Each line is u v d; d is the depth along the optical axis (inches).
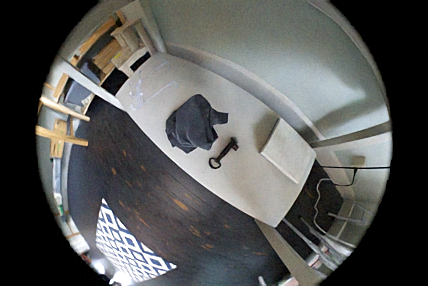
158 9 10.06
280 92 17.70
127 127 24.33
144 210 20.23
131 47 16.99
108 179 21.41
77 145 23.44
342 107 8.11
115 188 21.00
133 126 24.31
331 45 3.66
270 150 15.20
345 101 6.99
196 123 16.33
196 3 8.08
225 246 18.41
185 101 18.80
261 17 7.10
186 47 21.04
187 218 20.19
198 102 18.56
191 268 16.09
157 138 17.61
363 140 4.52
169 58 21.40
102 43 16.22
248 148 17.19
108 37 16.63
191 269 15.95
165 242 18.37
